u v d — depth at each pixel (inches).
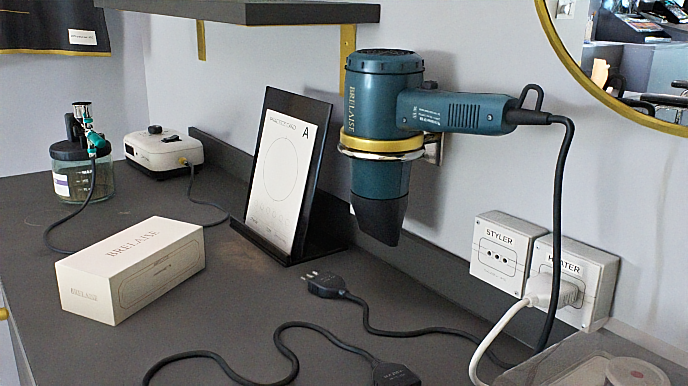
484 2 21.70
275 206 30.02
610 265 18.63
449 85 23.90
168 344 21.79
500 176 22.59
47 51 48.18
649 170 17.79
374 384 19.23
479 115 18.55
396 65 21.26
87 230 31.82
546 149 20.66
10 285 25.82
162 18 49.41
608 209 19.13
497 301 23.11
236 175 41.43
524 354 21.64
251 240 30.54
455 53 23.32
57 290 25.48
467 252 24.80
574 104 19.45
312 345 21.92
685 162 16.89
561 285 19.07
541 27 19.94
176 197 37.13
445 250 25.66
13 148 50.87
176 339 22.11
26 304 24.31
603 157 18.94
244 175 40.33
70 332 22.41
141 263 23.71
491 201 23.19
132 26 53.96
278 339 21.87
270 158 30.68
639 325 18.98
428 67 24.70
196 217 33.95
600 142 18.93
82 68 52.40
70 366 20.41
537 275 19.73
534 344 21.97
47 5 47.26
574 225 20.29
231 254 29.30
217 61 41.94
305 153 28.14
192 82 46.53
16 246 29.69
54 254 28.89
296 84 33.66
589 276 18.70
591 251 19.34
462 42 22.92
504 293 22.74
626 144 18.23
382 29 26.66
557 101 19.95
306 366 20.68
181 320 23.38
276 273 27.44
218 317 23.65
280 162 29.88
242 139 40.90
